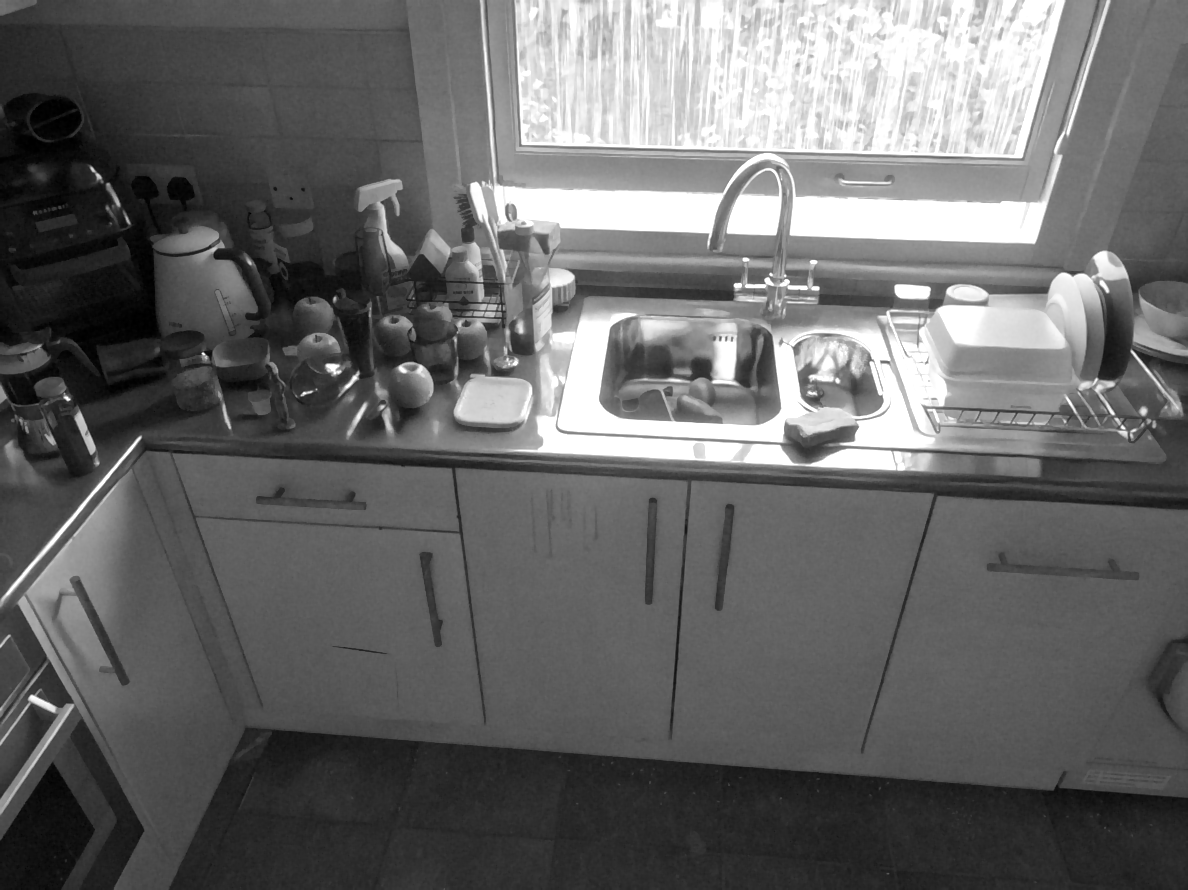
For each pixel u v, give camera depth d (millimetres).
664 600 1658
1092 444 1476
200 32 1714
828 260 1870
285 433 1509
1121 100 1627
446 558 1645
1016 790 1974
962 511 1470
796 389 1602
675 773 2010
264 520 1635
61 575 1354
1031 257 1833
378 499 1573
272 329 1797
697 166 1824
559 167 1852
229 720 1920
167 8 1701
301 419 1542
